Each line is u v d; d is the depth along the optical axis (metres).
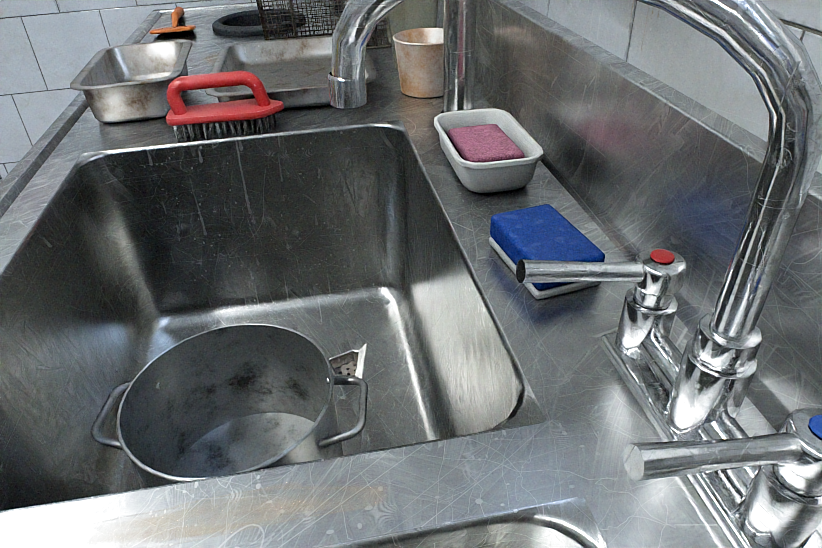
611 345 0.440
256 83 0.812
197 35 1.364
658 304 0.400
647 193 0.516
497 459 0.374
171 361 0.688
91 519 0.347
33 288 0.618
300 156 0.864
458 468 0.369
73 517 0.349
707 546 0.321
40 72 1.636
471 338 0.566
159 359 0.672
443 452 0.380
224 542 0.333
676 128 0.462
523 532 0.347
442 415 0.759
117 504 0.355
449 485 0.359
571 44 0.624
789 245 0.362
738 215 0.405
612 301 0.501
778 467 0.290
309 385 0.742
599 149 0.594
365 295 1.005
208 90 0.887
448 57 0.770
